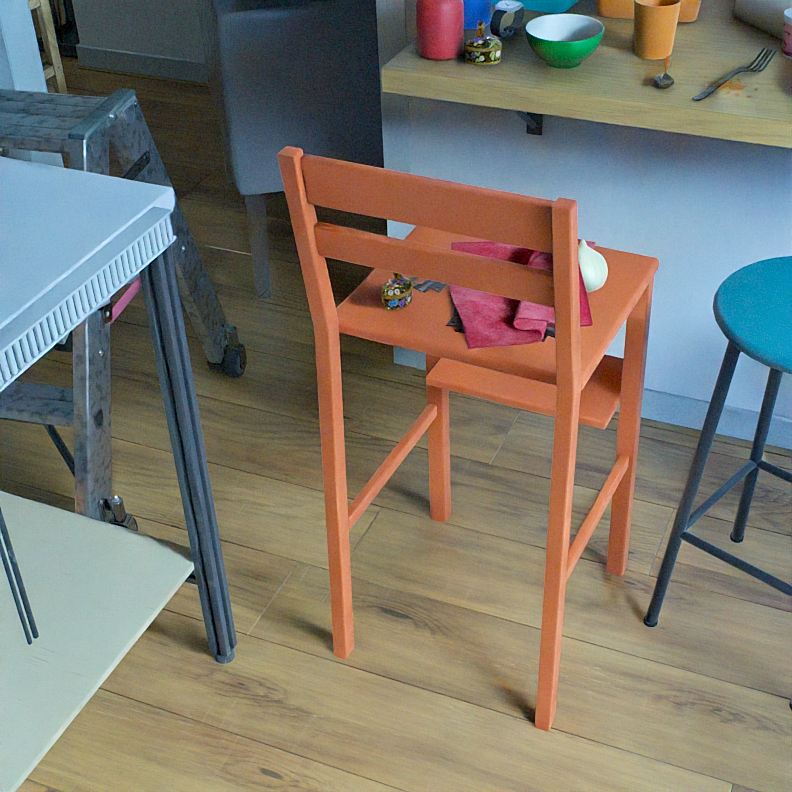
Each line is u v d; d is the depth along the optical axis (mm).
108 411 2349
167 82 4312
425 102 2495
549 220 1507
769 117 1750
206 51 3166
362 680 2147
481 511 2485
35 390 2365
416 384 2838
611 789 1954
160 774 2004
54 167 1740
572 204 1478
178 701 2122
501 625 2238
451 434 2687
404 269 1673
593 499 2503
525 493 2524
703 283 2479
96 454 2323
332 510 2006
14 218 1622
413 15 2399
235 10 2772
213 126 4006
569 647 2192
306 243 1707
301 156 1625
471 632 2227
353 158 2971
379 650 2200
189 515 1988
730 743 2017
